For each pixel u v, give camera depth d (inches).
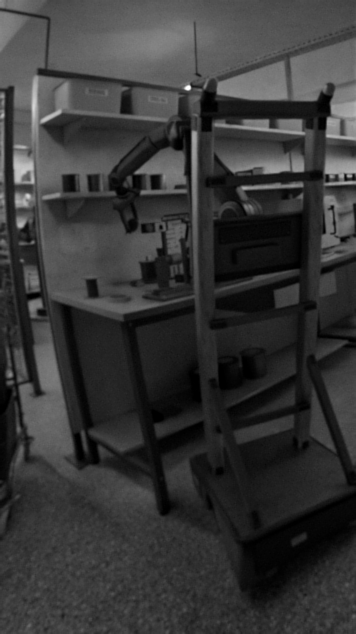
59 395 100.23
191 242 53.71
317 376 59.69
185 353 95.92
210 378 53.87
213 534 51.23
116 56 201.58
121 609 43.55
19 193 264.14
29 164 273.34
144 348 87.56
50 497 60.26
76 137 83.12
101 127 86.85
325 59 211.55
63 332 73.62
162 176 92.31
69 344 71.21
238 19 179.13
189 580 45.05
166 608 42.78
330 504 48.00
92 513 56.31
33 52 176.87
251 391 89.89
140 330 87.83
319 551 47.13
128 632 41.69
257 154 126.42
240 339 110.50
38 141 76.14
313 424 85.47
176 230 100.06
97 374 77.11
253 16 177.84
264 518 45.67
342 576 43.63
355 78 201.77
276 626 39.93
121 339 83.62
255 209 61.32
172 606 42.84
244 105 51.47
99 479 64.21
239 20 180.29
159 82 254.22
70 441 76.72
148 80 247.37
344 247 119.84
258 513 44.93
